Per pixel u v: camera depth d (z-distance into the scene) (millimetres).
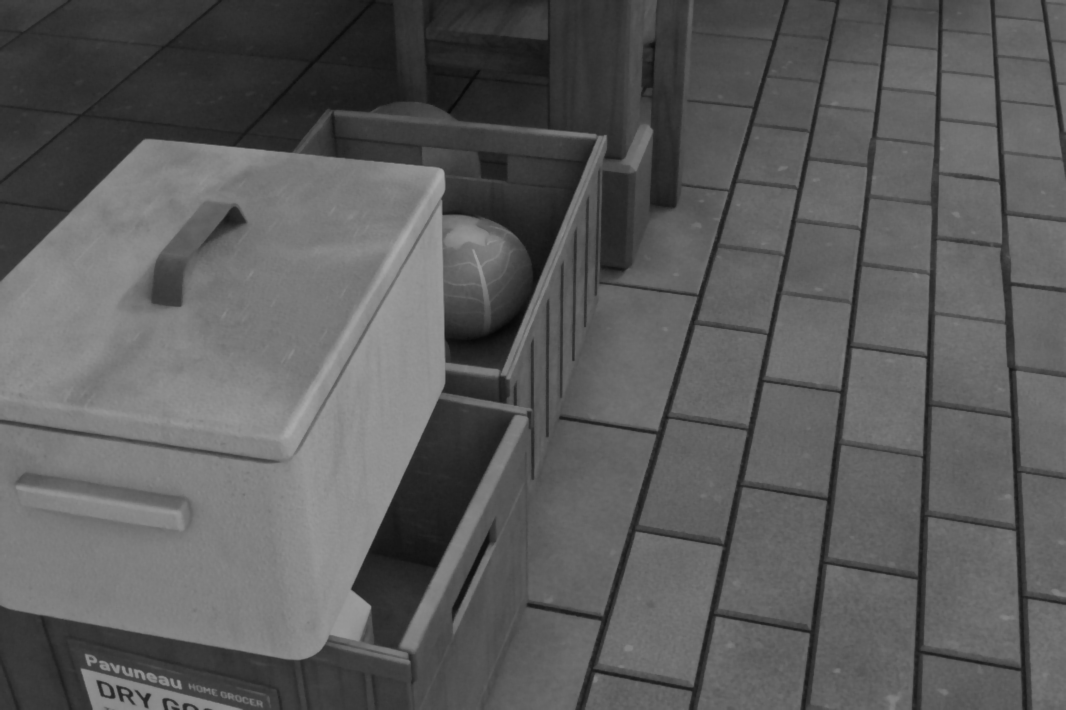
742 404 1602
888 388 1629
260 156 1119
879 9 2630
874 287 1810
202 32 2545
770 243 1905
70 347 895
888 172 2078
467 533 1059
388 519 1309
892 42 2497
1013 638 1299
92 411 844
